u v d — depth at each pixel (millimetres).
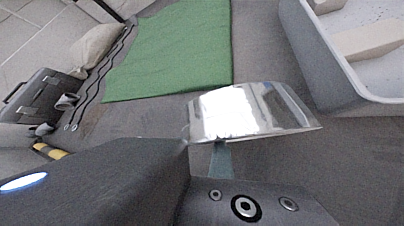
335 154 135
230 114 78
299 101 87
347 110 113
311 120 76
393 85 135
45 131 567
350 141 134
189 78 269
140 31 676
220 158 78
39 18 814
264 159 162
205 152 203
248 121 72
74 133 480
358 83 87
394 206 105
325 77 127
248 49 261
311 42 143
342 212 116
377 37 132
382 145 123
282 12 232
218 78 241
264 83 87
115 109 414
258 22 284
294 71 196
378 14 173
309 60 156
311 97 169
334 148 137
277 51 226
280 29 246
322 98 141
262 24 275
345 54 143
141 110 341
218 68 249
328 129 146
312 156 142
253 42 263
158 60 425
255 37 267
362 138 131
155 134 275
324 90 134
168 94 306
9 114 516
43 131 562
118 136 336
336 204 119
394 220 102
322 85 136
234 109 78
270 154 161
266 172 155
